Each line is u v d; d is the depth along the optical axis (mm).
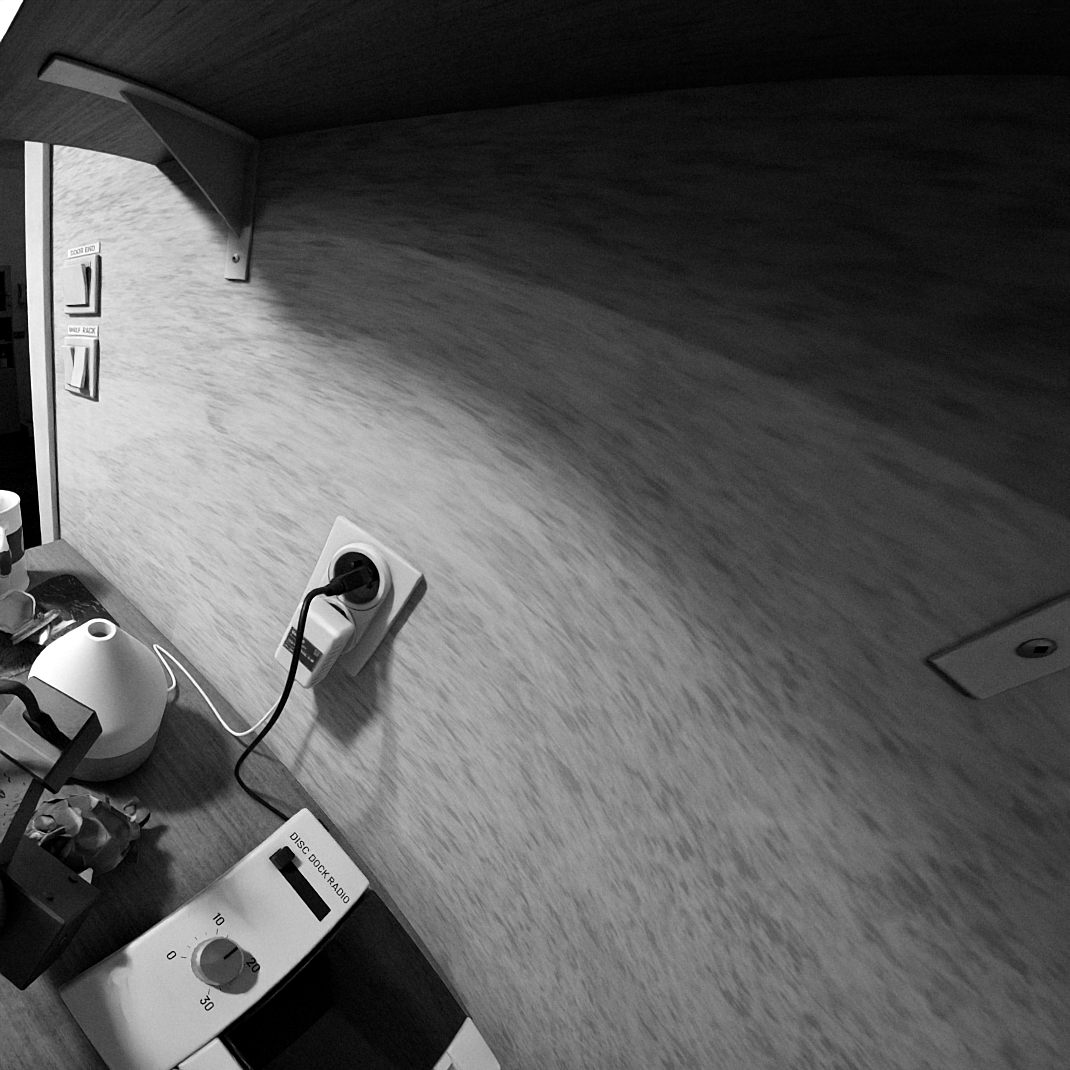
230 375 262
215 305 225
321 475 248
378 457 200
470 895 242
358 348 162
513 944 195
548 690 151
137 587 564
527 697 167
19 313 2635
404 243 80
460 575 187
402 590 227
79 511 611
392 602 238
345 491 237
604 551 87
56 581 593
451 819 251
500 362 89
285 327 193
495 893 215
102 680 314
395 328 130
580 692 128
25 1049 254
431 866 281
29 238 305
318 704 356
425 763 264
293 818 257
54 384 488
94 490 543
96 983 196
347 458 221
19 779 183
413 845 297
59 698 192
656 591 63
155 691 340
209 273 204
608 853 112
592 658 115
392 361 148
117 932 315
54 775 180
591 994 105
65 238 281
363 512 233
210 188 115
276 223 128
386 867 336
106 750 339
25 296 2489
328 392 202
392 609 241
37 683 198
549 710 153
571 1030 114
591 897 123
